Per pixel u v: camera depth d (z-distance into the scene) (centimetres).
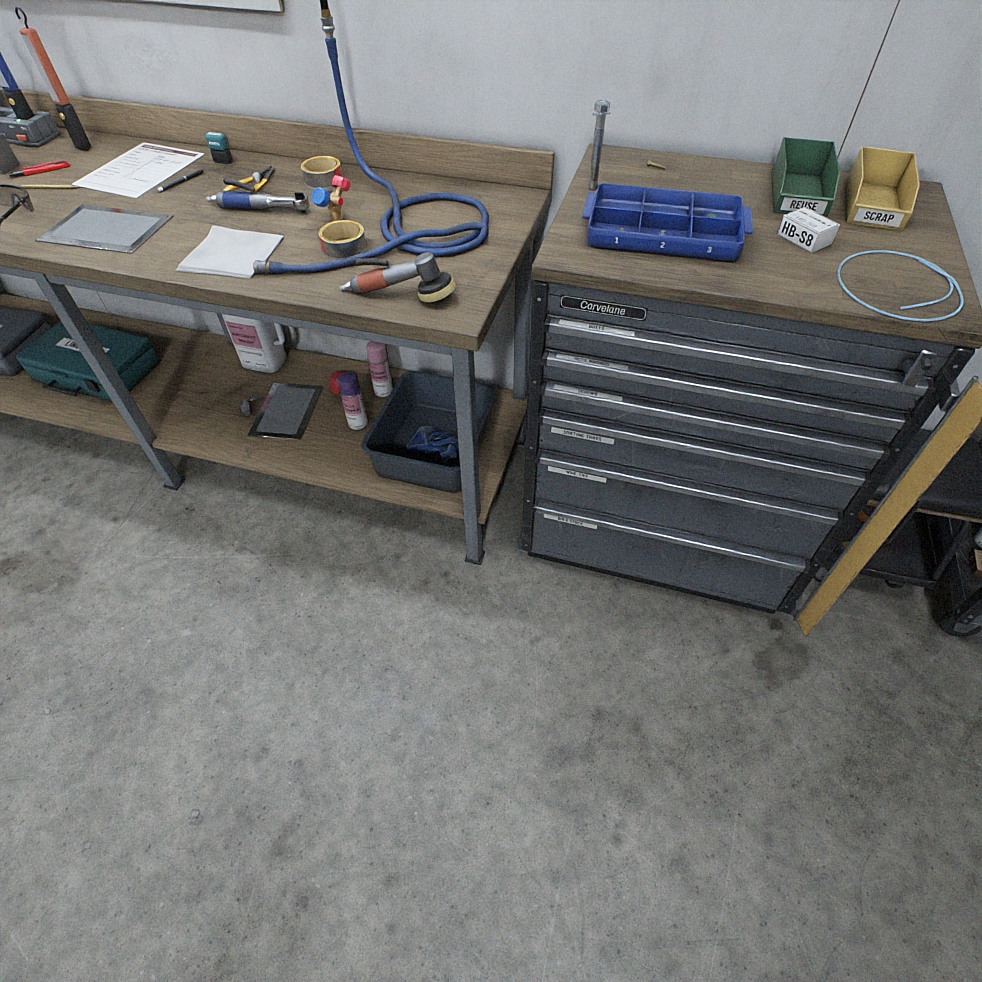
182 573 200.4
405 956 137.9
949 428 114.6
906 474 126.5
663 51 137.8
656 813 155.4
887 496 132.6
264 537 208.9
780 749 164.7
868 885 145.5
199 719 171.0
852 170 136.8
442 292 130.0
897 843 150.8
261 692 175.6
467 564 201.5
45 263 146.9
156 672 179.6
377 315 131.4
